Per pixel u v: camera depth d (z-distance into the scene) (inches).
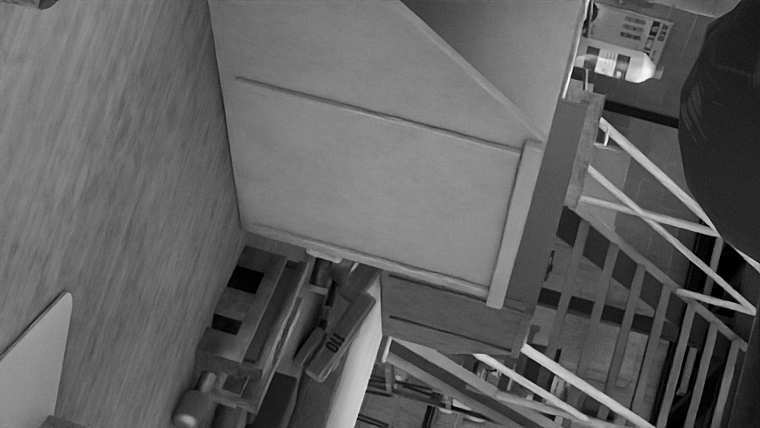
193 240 20.44
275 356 23.33
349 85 18.17
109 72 14.80
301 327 33.69
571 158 38.74
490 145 18.04
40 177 13.66
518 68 23.62
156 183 17.70
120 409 19.05
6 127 12.50
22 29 12.26
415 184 19.85
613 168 489.58
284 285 23.65
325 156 20.10
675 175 512.70
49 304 14.95
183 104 17.94
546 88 23.40
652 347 321.20
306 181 21.01
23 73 12.54
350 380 39.75
